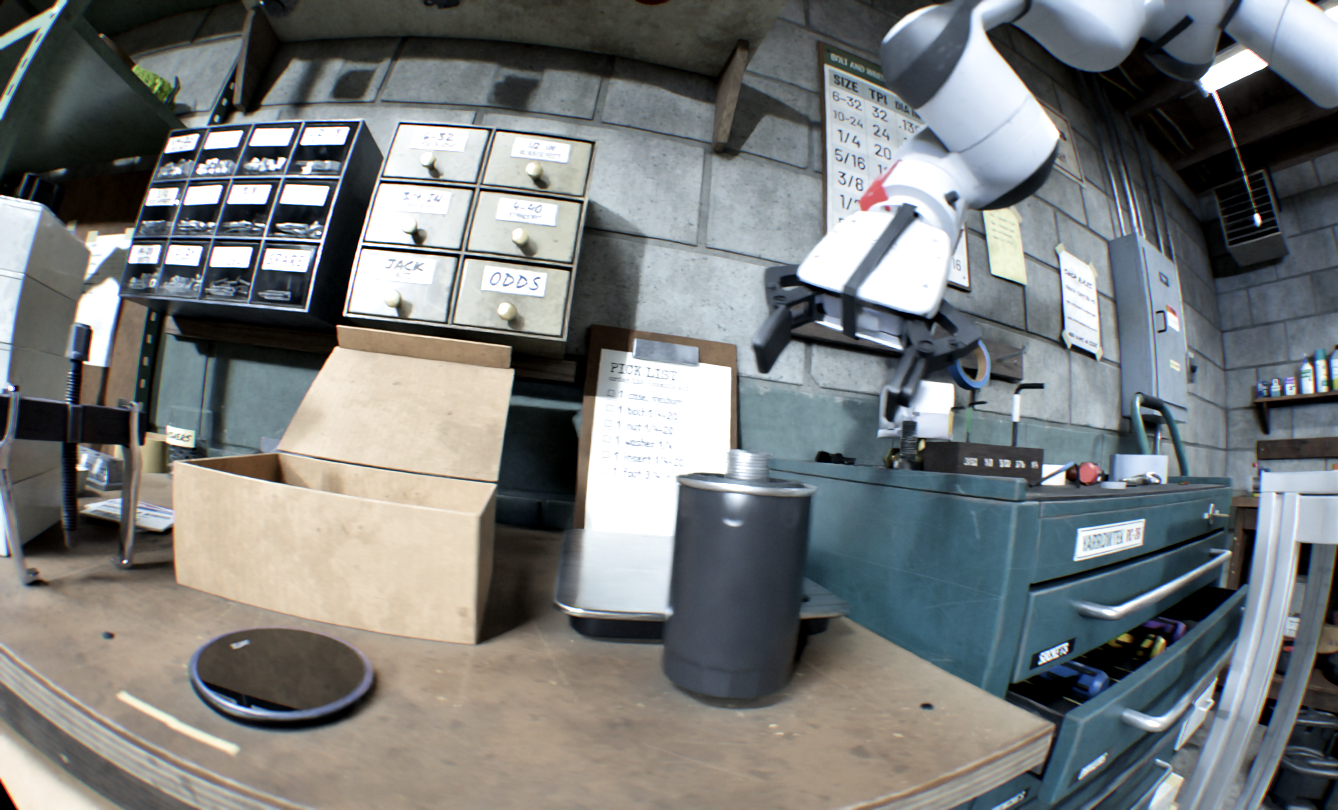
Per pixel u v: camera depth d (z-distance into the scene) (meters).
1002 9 0.292
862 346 0.833
